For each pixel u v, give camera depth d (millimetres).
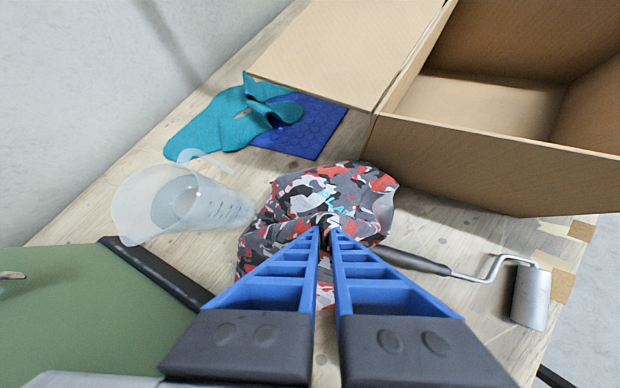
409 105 265
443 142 124
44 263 166
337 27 138
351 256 68
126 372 114
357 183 166
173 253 244
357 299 51
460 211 210
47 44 205
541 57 224
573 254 181
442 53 257
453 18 218
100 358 115
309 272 56
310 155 260
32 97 217
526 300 162
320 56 131
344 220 121
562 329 800
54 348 111
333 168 177
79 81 238
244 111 315
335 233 90
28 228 281
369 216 194
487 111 244
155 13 257
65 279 159
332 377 176
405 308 51
